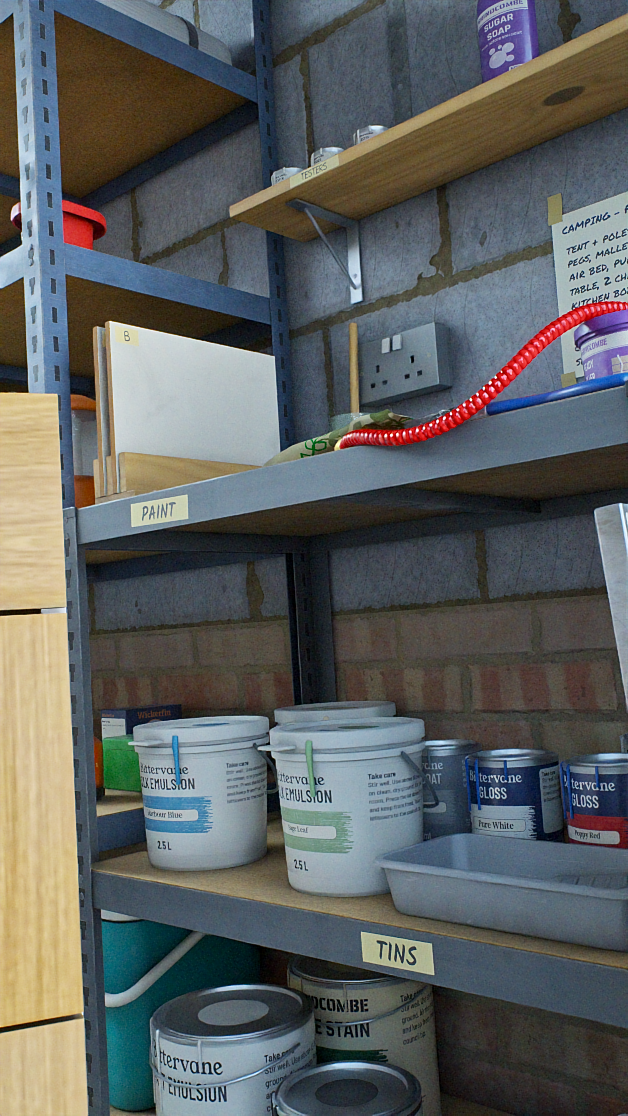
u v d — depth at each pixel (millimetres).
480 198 1412
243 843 1206
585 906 818
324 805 1035
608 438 785
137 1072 1417
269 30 1690
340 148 1460
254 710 1699
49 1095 707
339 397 1583
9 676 725
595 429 793
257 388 1431
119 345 1266
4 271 1388
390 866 942
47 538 742
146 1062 1421
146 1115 1405
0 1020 701
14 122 1739
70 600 1266
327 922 973
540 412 826
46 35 1368
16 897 712
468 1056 1403
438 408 1455
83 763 1242
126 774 1524
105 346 1282
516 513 1313
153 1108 1425
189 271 1830
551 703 1326
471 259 1421
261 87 1662
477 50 1420
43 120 1351
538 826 1086
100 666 1993
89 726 1290
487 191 1405
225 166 1770
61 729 733
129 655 1931
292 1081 1109
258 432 1424
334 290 1593
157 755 1207
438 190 1461
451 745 1292
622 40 1117
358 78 1567
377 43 1542
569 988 800
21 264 1360
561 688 1316
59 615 740
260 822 1233
